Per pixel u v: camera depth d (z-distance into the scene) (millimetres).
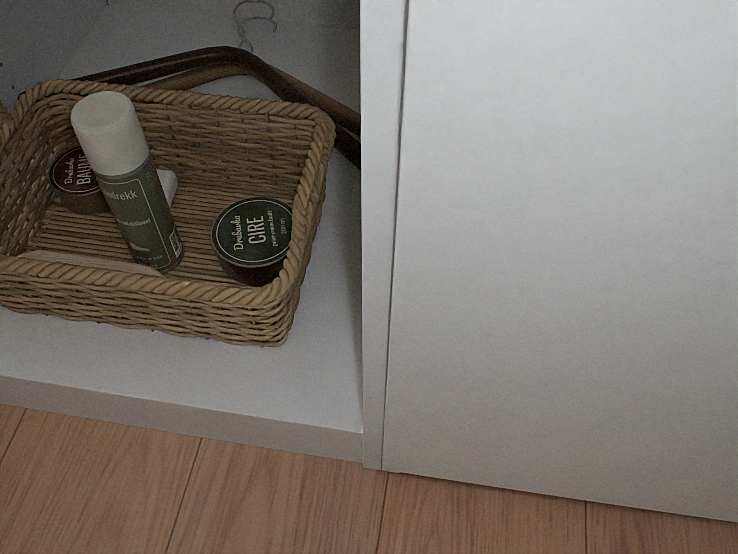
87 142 529
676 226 285
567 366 394
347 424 587
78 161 716
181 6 932
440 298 358
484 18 221
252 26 920
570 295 337
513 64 234
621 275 318
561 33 221
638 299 331
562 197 283
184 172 756
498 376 416
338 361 622
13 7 749
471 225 306
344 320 648
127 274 546
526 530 615
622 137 252
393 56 264
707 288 315
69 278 550
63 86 685
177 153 731
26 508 624
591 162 264
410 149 274
